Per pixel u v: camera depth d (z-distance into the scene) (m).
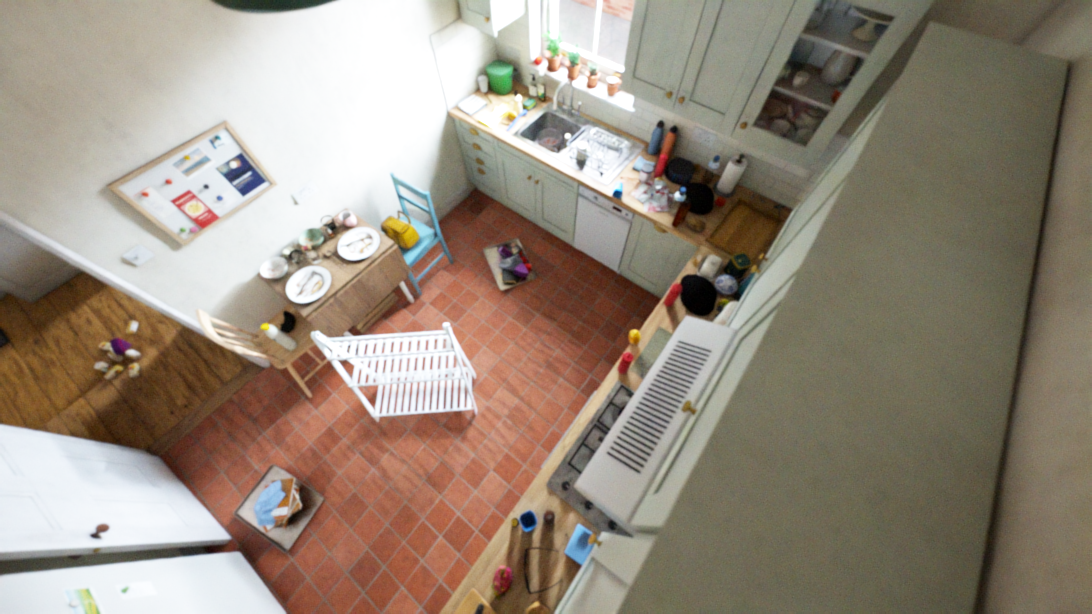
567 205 3.022
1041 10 1.406
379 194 2.942
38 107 1.444
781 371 0.624
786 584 0.486
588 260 3.424
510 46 3.009
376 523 2.429
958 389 0.608
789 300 0.689
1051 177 0.850
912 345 0.645
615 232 2.876
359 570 2.310
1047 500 0.484
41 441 1.985
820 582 0.487
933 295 0.693
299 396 2.832
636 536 0.825
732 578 0.489
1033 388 0.591
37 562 1.612
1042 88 0.996
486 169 3.371
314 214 2.593
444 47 2.706
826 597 0.479
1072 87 0.987
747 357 0.831
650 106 2.628
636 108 2.705
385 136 2.714
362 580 2.286
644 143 2.833
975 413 0.590
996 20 1.484
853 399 0.601
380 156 2.768
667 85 2.112
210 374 2.916
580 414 1.868
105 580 1.555
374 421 2.741
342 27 2.126
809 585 0.485
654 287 3.054
